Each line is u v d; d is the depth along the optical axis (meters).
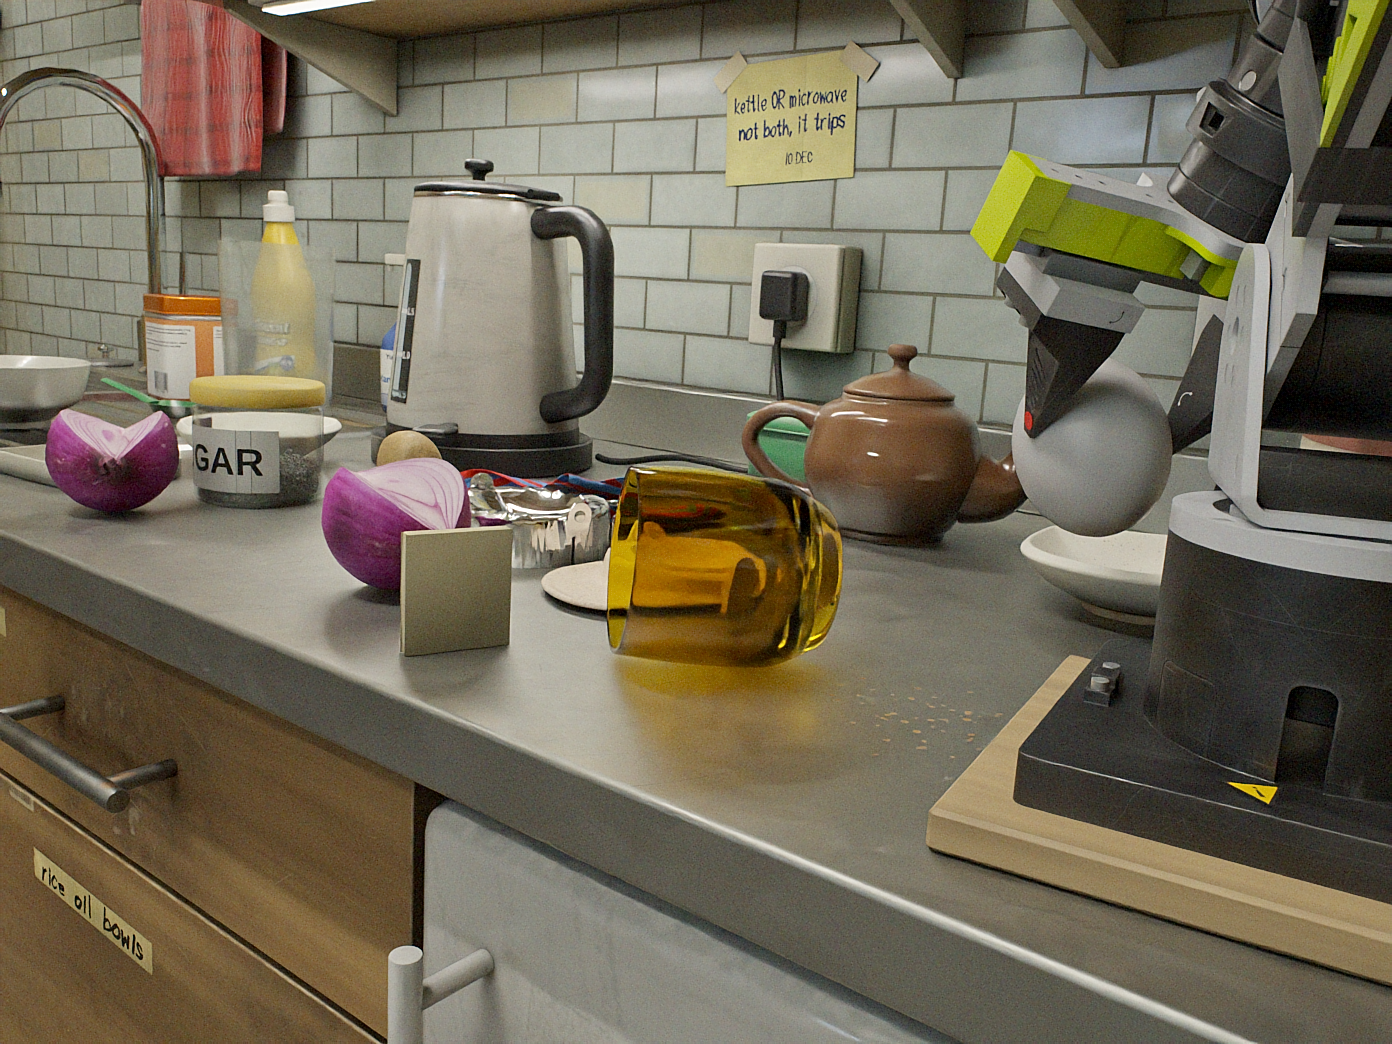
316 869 0.522
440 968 0.455
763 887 0.323
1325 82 0.270
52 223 1.818
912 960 0.295
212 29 1.360
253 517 0.693
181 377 1.183
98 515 0.674
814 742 0.397
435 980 0.415
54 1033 0.739
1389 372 0.321
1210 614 0.325
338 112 1.339
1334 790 0.307
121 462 0.650
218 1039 0.601
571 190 1.128
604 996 0.398
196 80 1.422
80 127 1.725
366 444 1.008
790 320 0.922
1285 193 0.327
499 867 0.426
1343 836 0.285
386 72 1.252
